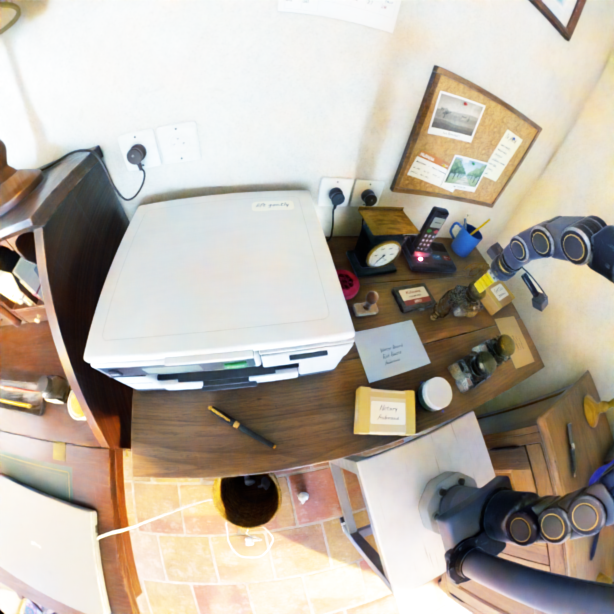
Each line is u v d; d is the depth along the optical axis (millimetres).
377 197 583
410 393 407
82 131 255
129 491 686
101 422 281
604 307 405
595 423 326
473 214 704
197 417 358
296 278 343
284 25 229
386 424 370
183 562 559
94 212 315
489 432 542
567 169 452
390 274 612
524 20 169
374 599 547
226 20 201
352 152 470
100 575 130
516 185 599
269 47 258
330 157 473
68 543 136
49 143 232
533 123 379
